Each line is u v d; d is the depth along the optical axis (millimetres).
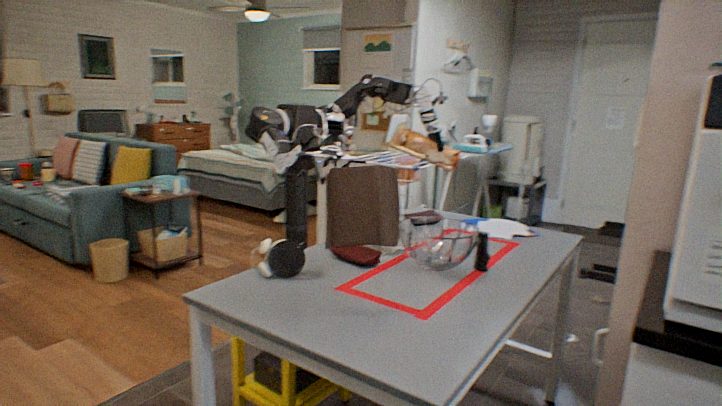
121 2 5888
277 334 1024
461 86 4100
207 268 3424
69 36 5469
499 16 4575
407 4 3354
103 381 2068
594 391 2108
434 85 3680
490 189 5154
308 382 1826
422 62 3465
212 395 1286
